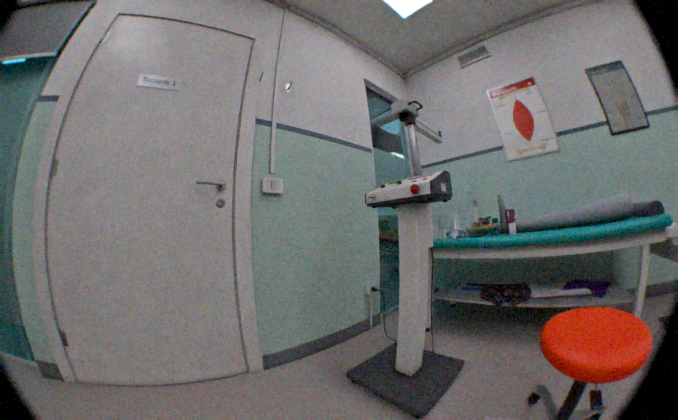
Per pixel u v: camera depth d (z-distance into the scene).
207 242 0.871
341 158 1.450
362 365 0.862
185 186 0.839
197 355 0.720
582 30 0.509
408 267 0.819
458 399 0.520
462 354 0.843
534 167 1.193
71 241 0.454
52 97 0.363
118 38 0.579
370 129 1.704
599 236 0.424
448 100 1.866
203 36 0.914
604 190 0.653
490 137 1.526
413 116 0.985
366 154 1.621
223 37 0.996
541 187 1.142
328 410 0.603
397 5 1.289
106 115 0.595
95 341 0.420
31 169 0.311
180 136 0.839
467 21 1.300
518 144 1.302
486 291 1.123
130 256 0.637
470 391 0.540
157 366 0.581
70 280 0.416
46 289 0.306
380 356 0.927
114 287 0.560
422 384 0.634
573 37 0.623
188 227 0.826
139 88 0.700
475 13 1.174
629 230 0.269
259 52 1.135
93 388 0.295
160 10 0.710
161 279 0.709
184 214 0.822
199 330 0.762
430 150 2.069
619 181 0.526
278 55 1.221
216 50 0.968
